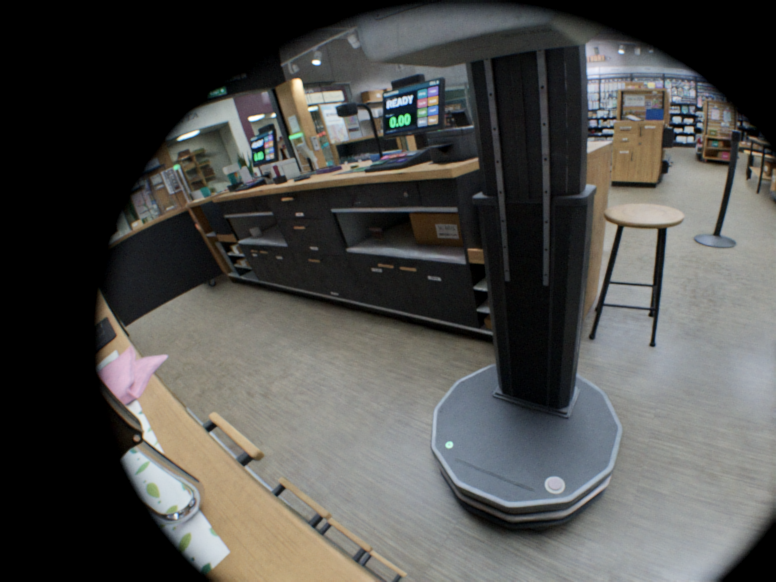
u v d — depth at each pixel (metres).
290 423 1.382
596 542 0.841
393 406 1.394
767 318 1.529
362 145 3.575
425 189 1.241
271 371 1.727
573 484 0.759
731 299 1.716
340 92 6.012
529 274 0.689
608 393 1.293
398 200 1.341
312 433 1.320
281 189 1.672
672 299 1.794
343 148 3.666
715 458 0.980
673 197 3.583
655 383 1.298
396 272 1.649
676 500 0.895
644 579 0.733
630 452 1.060
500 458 0.849
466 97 8.414
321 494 1.077
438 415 1.001
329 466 1.173
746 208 3.060
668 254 2.293
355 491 1.075
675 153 6.803
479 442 0.900
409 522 0.965
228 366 1.826
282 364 1.769
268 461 1.218
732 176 2.044
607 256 2.381
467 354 1.626
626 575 0.752
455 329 1.776
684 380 1.285
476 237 1.362
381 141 3.416
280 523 0.154
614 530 0.859
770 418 1.054
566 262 0.631
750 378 1.229
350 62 6.012
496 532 0.908
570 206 0.558
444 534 0.922
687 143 7.619
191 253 2.660
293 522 0.154
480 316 1.576
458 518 0.959
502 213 0.625
